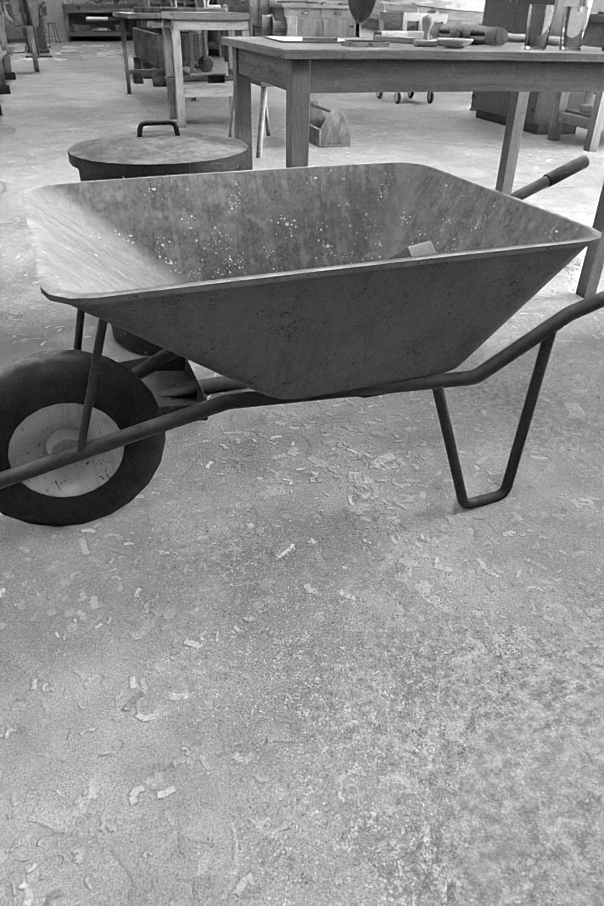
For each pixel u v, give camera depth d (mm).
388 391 1170
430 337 1080
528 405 1252
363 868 777
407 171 1456
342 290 908
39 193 1196
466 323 1081
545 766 860
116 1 17188
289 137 1731
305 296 892
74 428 1173
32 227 994
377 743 912
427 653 1041
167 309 824
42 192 1202
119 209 1273
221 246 1354
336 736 920
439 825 819
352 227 1447
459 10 7573
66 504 1223
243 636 1063
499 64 1786
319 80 1669
